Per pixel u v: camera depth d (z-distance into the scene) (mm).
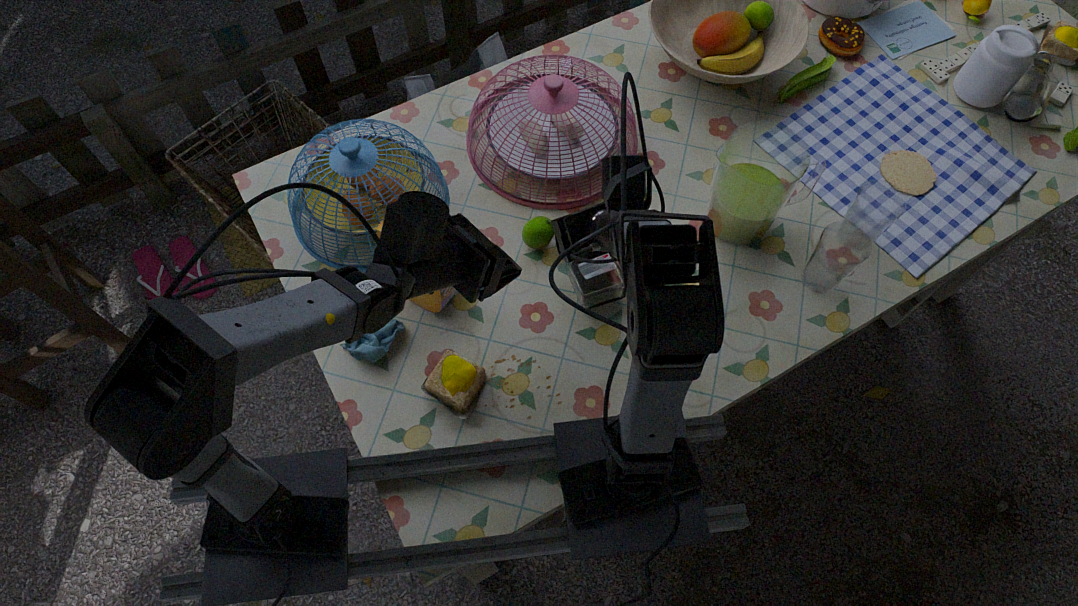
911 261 1121
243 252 2034
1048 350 1895
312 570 872
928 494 1717
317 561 877
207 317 586
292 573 871
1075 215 2101
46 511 1695
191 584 875
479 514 940
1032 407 1820
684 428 957
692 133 1244
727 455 1762
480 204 1173
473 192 1185
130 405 543
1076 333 1919
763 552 1655
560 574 1632
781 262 1122
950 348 1898
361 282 735
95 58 2399
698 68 1195
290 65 2382
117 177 1987
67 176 2160
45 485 1724
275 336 612
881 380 1855
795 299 1092
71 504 1703
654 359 654
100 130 1788
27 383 1766
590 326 1070
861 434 1787
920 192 1179
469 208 1170
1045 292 1978
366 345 1014
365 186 1034
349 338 730
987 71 1203
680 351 603
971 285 1988
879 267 1117
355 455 1762
